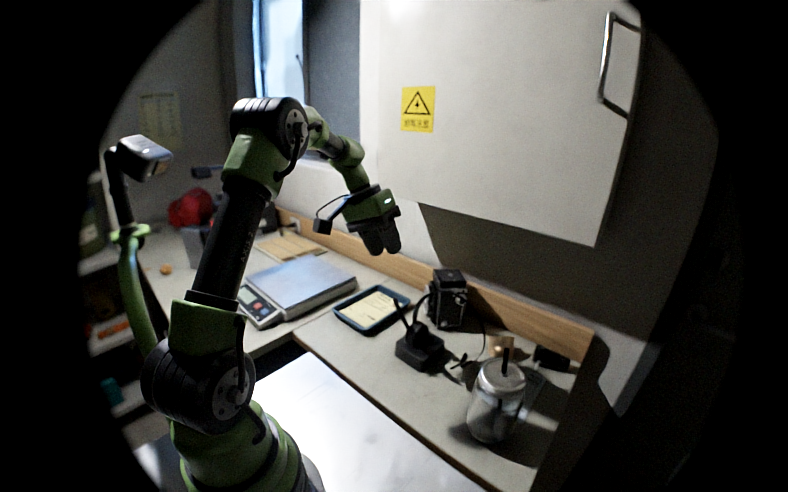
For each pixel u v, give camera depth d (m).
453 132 0.576
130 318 0.326
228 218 0.253
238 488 0.255
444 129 0.586
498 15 0.450
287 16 1.171
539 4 0.406
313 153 1.288
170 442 0.436
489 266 0.782
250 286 0.836
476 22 0.477
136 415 1.266
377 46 0.783
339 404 0.553
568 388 0.600
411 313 0.822
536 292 0.720
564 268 0.659
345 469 0.441
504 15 0.445
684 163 0.455
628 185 0.528
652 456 0.756
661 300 0.546
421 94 0.592
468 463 0.453
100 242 1.034
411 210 0.893
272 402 0.543
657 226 0.516
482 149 0.550
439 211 0.829
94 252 1.002
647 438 0.756
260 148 0.265
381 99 0.660
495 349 0.668
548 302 0.708
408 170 0.676
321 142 0.373
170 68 1.221
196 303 0.226
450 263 0.861
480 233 0.769
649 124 0.473
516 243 0.714
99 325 1.137
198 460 0.226
